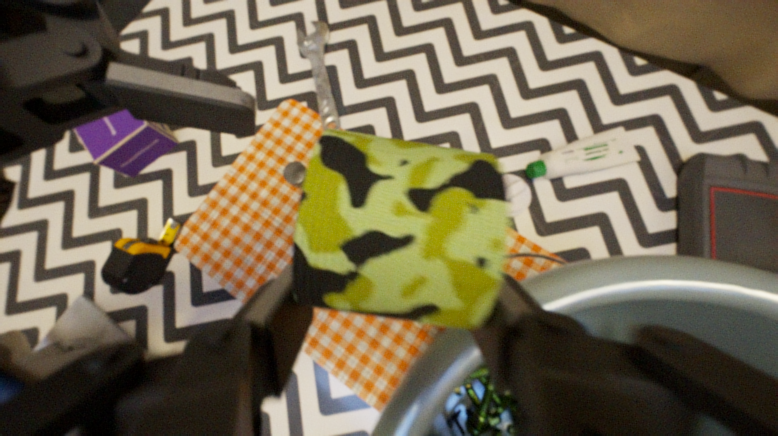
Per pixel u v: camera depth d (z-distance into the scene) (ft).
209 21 1.747
